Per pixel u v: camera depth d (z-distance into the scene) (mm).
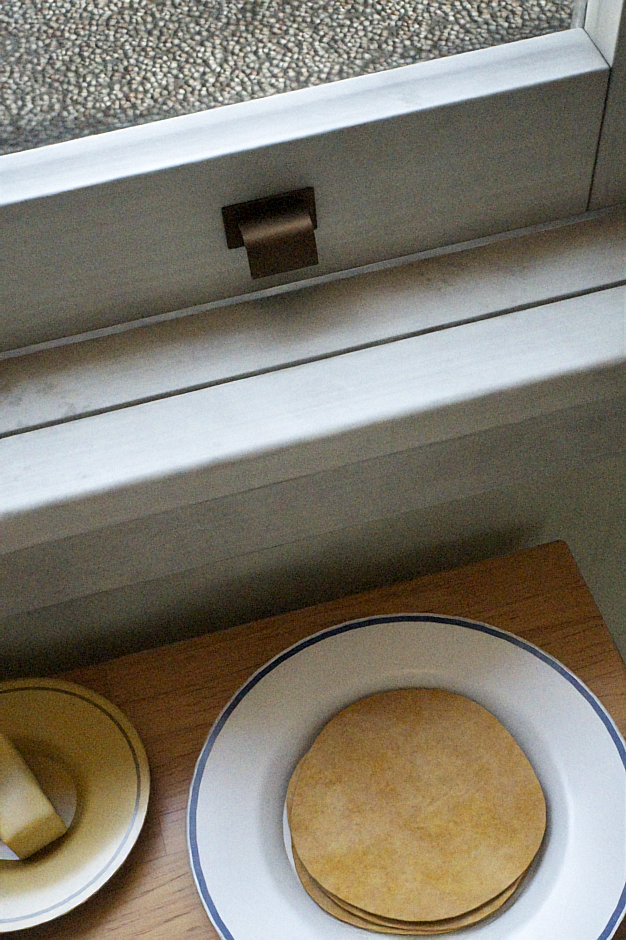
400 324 510
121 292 502
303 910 537
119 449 481
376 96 471
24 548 489
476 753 572
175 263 496
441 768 570
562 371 492
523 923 525
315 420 484
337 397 490
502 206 521
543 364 493
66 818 575
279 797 572
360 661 598
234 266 507
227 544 578
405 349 502
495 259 528
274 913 531
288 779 578
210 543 573
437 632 602
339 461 497
